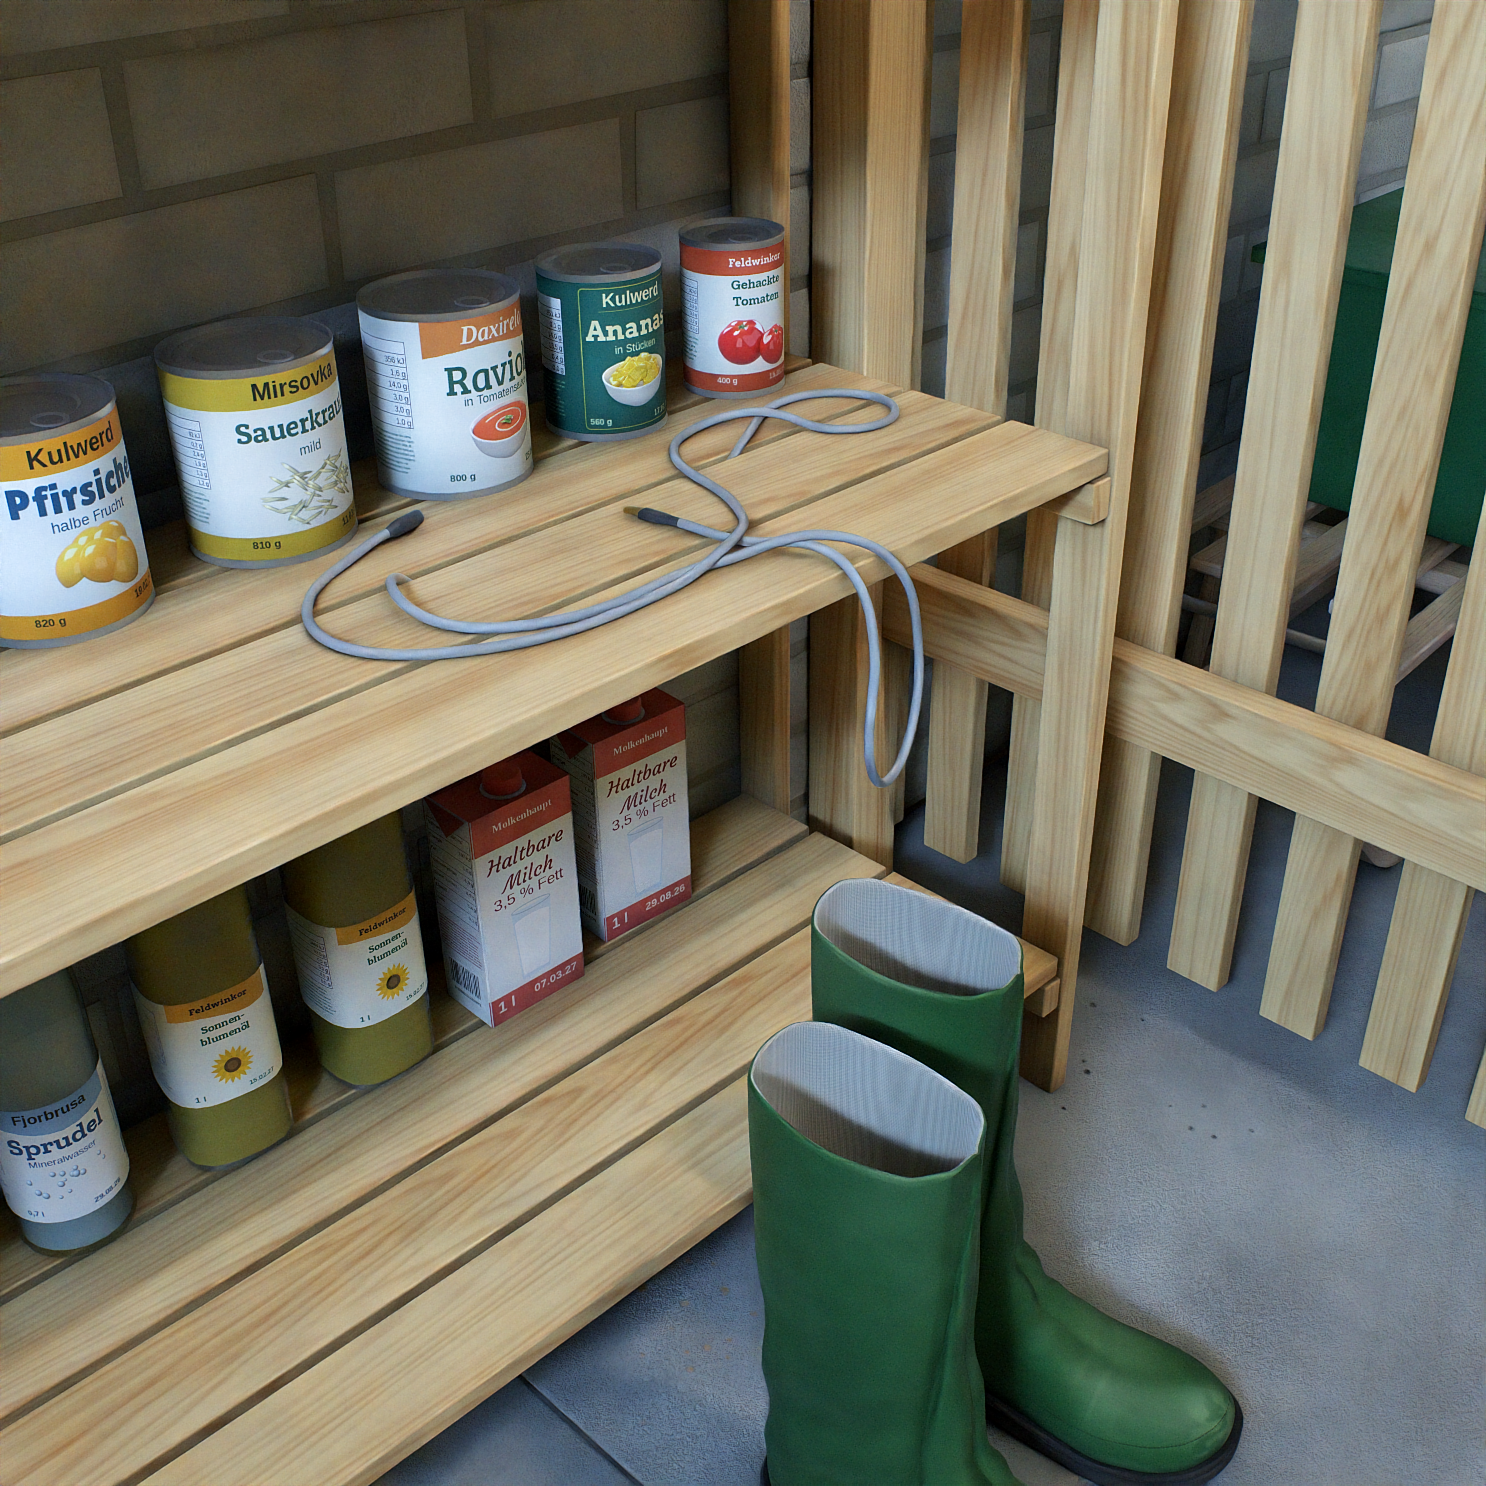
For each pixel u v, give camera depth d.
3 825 0.764
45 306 0.959
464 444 1.056
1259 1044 1.467
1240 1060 1.450
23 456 0.858
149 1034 1.112
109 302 0.984
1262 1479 1.102
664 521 1.026
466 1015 1.299
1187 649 1.970
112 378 1.003
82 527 0.891
